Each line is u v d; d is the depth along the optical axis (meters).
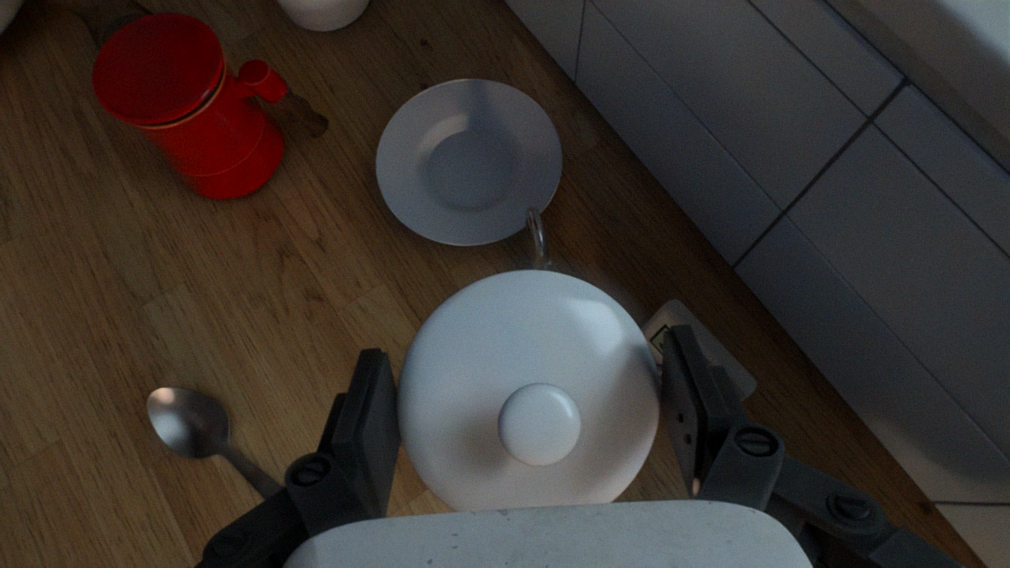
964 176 0.260
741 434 0.147
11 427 0.459
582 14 0.457
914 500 0.422
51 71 0.556
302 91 0.540
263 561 0.140
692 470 0.159
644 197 0.498
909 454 0.410
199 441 0.449
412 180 0.494
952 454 0.371
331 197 0.508
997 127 0.224
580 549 0.113
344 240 0.496
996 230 0.261
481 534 0.119
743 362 0.455
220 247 0.498
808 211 0.359
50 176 0.523
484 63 0.543
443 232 0.475
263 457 0.446
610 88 0.480
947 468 0.383
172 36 0.420
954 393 0.339
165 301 0.485
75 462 0.450
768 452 0.141
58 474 0.447
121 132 0.534
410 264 0.488
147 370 0.469
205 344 0.473
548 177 0.486
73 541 0.433
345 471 0.154
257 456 0.446
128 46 0.418
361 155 0.519
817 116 0.312
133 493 0.442
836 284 0.375
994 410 0.321
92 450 0.452
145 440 0.453
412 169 0.498
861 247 0.338
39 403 0.464
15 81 0.554
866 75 0.273
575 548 0.114
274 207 0.507
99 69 0.414
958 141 0.253
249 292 0.485
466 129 0.516
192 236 0.501
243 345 0.472
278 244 0.497
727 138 0.387
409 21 0.559
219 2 0.573
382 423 0.173
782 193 0.371
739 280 0.474
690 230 0.488
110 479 0.445
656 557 0.111
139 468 0.447
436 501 0.433
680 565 0.109
